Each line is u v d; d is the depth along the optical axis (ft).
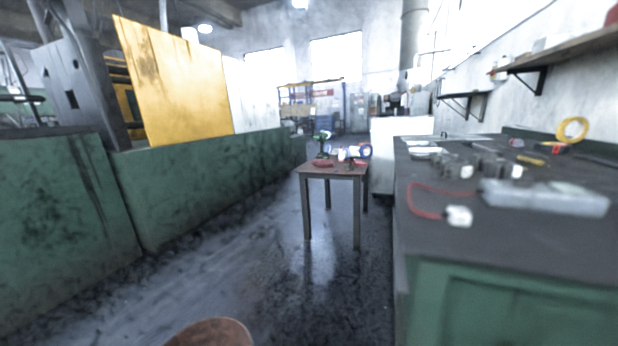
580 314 1.115
